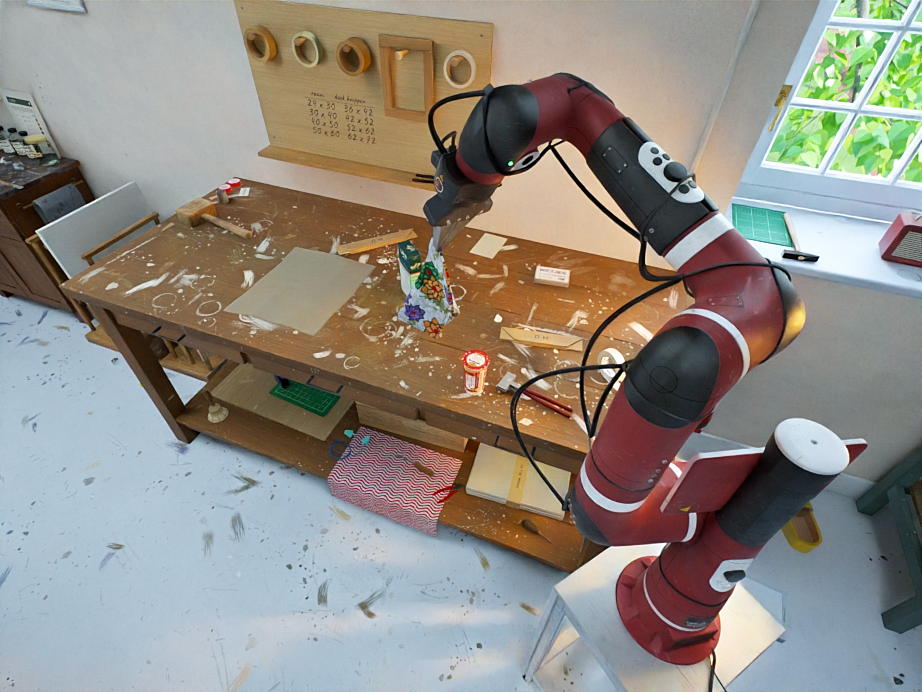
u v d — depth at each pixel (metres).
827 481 0.624
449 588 1.774
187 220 1.840
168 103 2.046
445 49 1.491
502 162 0.684
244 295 1.571
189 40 1.818
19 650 1.631
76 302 2.521
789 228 1.642
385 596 1.753
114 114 2.199
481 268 1.694
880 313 1.548
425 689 1.559
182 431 2.137
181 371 2.485
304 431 2.027
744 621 1.038
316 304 1.544
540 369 1.355
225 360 2.523
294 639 1.655
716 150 1.418
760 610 1.054
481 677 1.583
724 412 2.028
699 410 0.563
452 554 1.862
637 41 1.320
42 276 2.536
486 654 1.629
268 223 1.890
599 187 1.610
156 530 1.919
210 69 1.865
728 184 1.464
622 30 1.316
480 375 1.225
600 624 1.029
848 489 2.033
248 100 1.891
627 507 0.744
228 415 2.097
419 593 1.761
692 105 1.368
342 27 1.562
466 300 1.568
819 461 0.611
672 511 0.768
